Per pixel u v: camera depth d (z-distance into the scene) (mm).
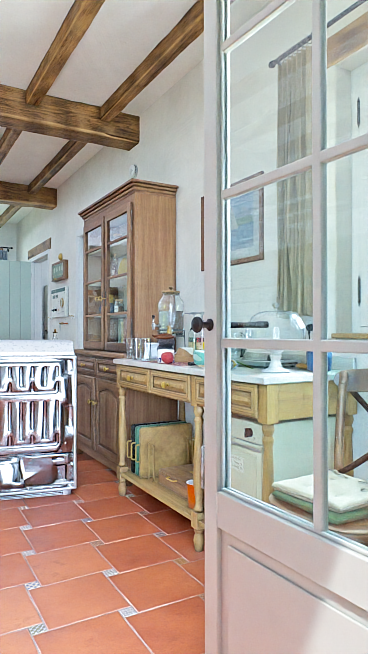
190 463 3172
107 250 3796
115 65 3354
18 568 2200
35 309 7410
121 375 3108
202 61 3282
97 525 2687
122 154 4433
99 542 2471
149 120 3964
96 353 3747
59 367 3171
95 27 2934
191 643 1671
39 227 6972
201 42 3088
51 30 2963
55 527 2660
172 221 3540
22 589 2022
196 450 2363
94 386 3824
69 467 3190
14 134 4250
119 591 2008
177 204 3567
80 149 4589
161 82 3584
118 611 1865
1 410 3068
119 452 3165
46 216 6652
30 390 3120
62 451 3187
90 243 4326
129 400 3347
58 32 2940
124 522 2729
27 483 3115
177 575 2136
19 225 8093
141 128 4092
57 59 3067
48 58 3136
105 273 3817
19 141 4694
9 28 2943
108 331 3795
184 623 1785
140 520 2758
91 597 1961
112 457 3485
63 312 5800
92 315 4074
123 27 2935
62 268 5845
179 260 3540
